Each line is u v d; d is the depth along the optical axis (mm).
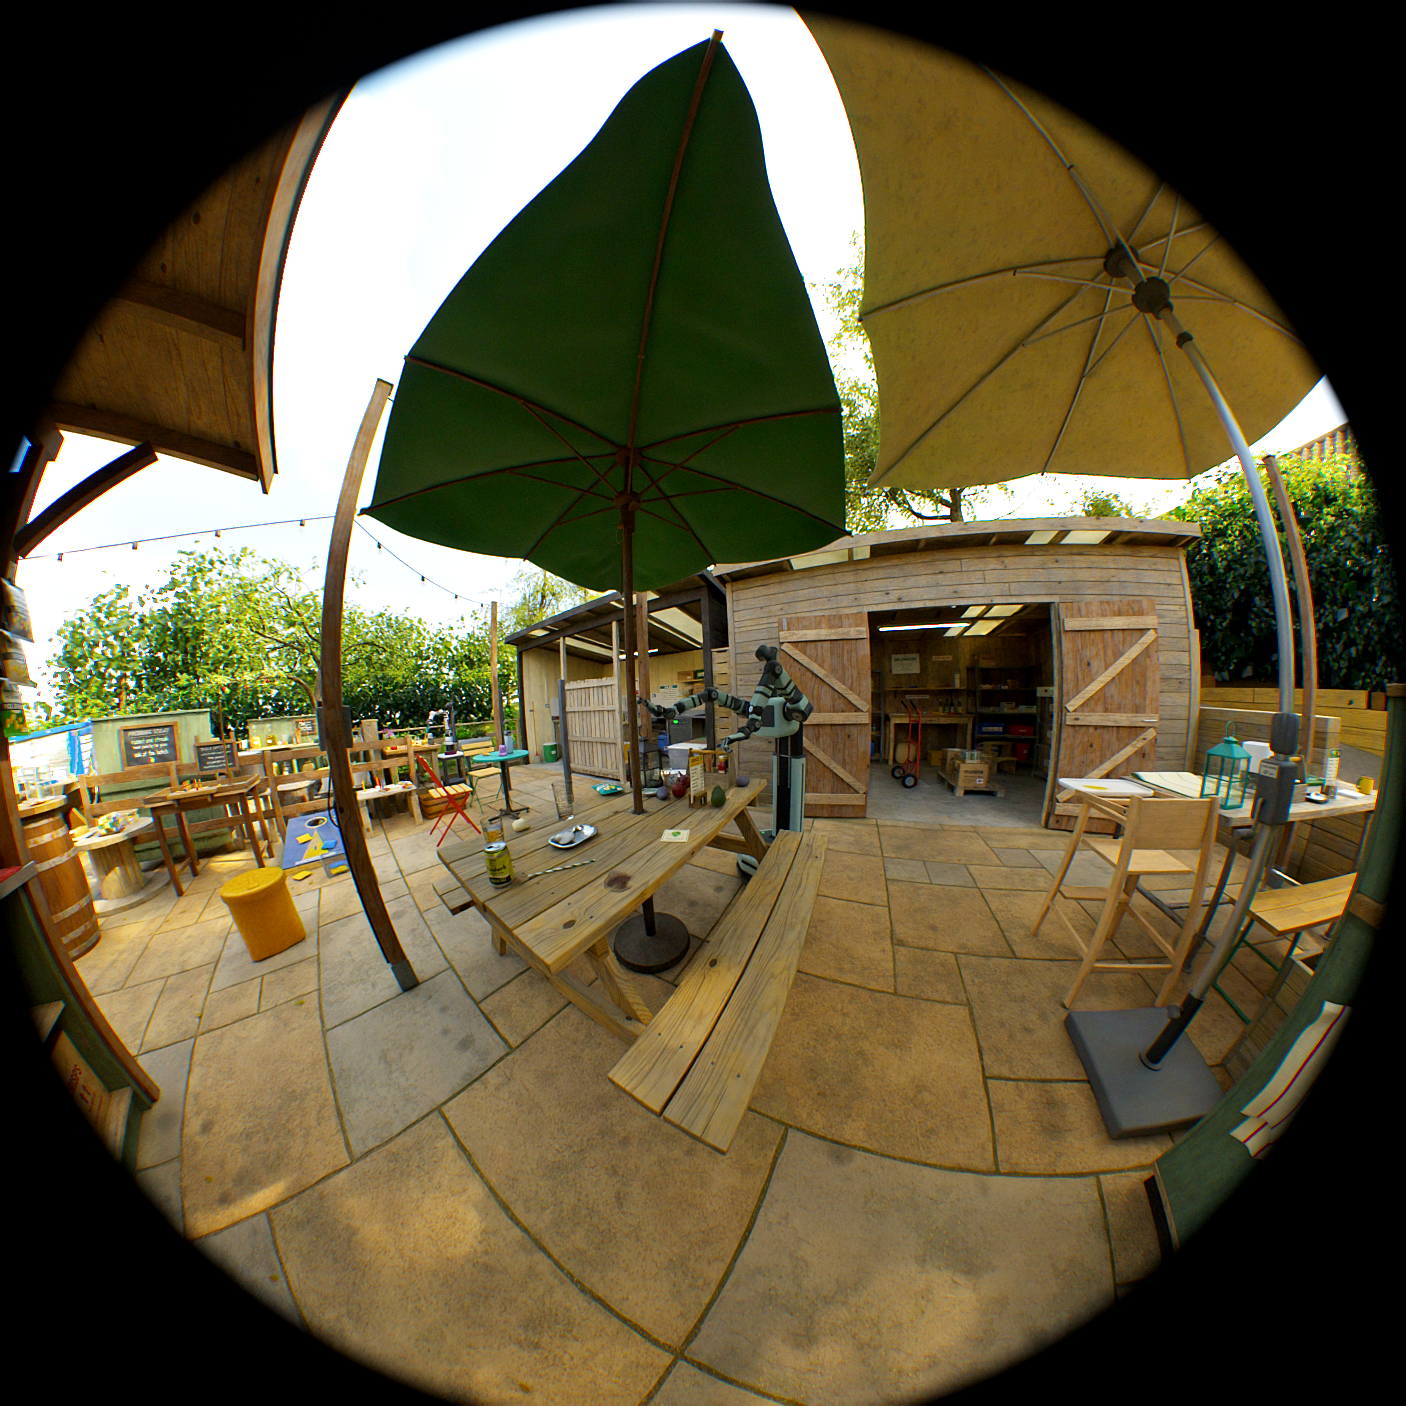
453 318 273
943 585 2006
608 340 485
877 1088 501
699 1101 349
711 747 3364
